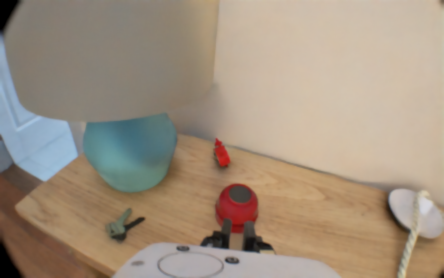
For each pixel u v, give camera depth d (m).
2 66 1.068
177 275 0.076
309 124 0.408
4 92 1.137
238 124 0.456
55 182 0.335
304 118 0.405
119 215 0.307
